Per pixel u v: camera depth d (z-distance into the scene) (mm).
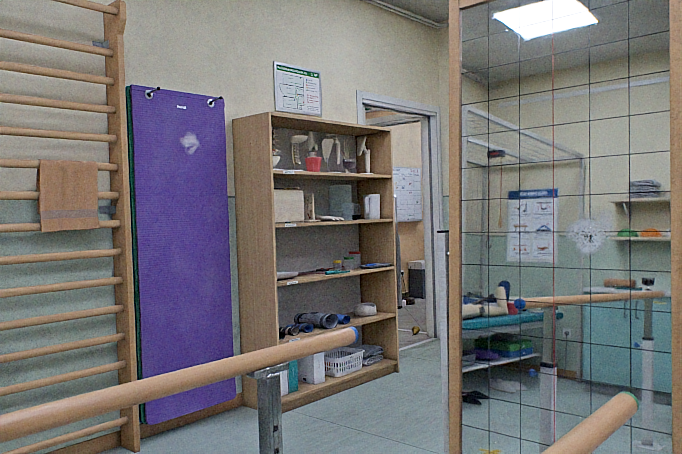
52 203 2765
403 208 8068
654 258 1489
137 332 3146
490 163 1796
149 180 3169
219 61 3643
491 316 1787
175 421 3379
